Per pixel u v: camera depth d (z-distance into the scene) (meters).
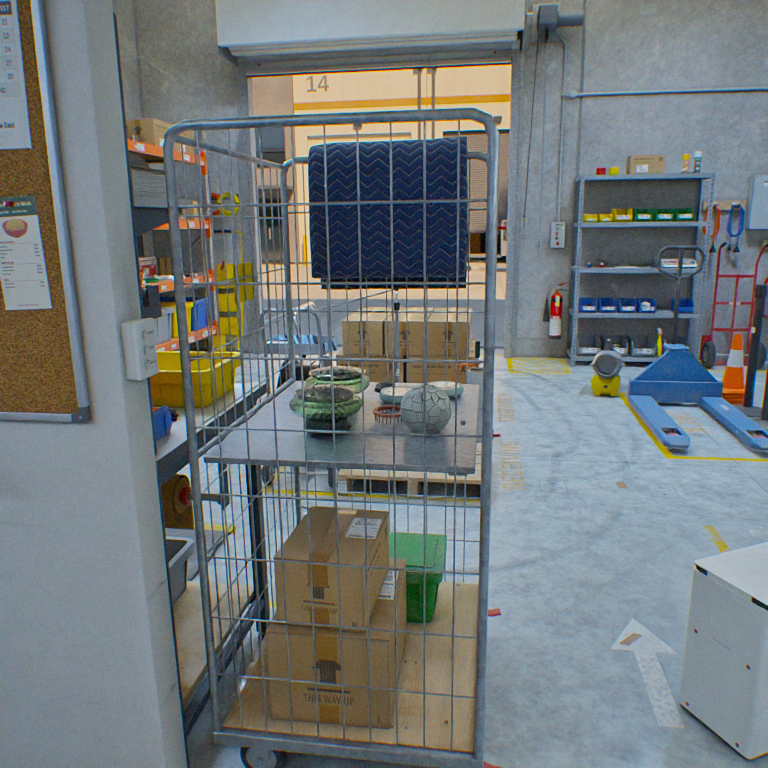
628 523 3.172
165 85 7.066
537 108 6.574
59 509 1.401
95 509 1.388
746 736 1.742
